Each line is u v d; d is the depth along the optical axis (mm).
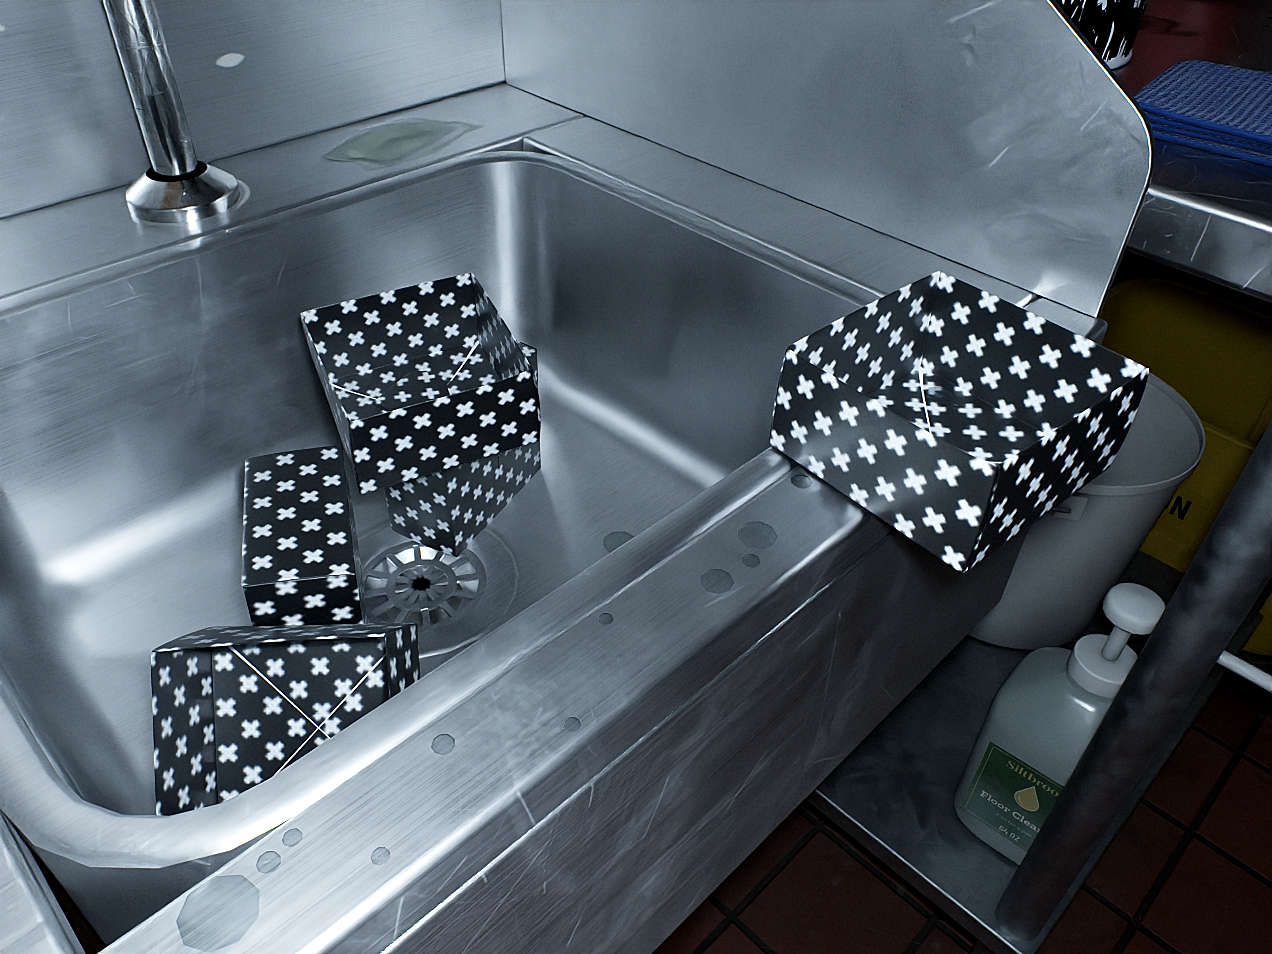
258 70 462
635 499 477
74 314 375
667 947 1036
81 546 421
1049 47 340
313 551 342
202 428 439
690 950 1034
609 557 265
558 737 220
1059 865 713
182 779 317
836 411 273
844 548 280
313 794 209
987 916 806
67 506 410
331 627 323
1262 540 497
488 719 224
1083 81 337
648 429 507
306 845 198
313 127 495
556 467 496
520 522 465
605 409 523
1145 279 1442
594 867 261
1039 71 347
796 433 292
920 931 1055
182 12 426
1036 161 362
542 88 545
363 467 362
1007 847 833
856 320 298
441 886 204
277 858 196
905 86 386
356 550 370
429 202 469
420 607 423
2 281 374
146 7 378
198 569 433
